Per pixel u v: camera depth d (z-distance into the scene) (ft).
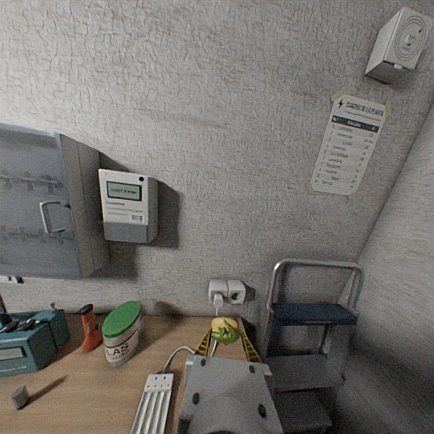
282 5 0.781
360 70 0.919
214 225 1.142
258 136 0.977
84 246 0.868
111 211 0.853
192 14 0.754
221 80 0.858
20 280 1.104
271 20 0.796
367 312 1.297
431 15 0.867
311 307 1.327
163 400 0.785
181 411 0.245
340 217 1.248
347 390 1.382
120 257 1.139
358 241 1.353
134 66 0.794
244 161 1.018
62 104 0.810
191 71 0.829
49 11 0.693
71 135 0.859
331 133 1.018
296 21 0.809
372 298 1.272
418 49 0.817
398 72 0.879
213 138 0.951
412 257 1.057
